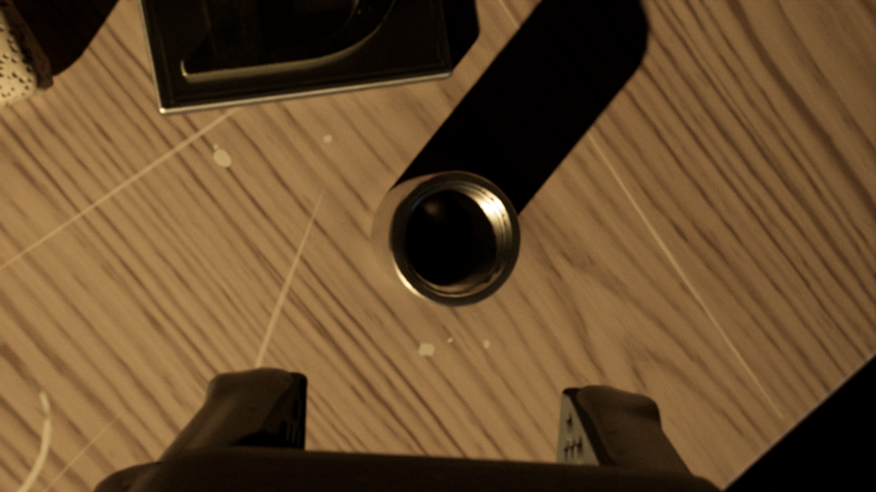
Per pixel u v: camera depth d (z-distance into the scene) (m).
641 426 0.122
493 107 0.320
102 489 0.095
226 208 0.303
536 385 0.326
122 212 0.296
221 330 0.304
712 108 0.336
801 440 1.189
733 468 0.343
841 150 0.347
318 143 0.308
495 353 0.323
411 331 0.316
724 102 0.337
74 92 0.292
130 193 0.296
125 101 0.295
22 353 0.292
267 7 0.295
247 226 0.304
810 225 0.346
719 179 0.338
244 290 0.305
